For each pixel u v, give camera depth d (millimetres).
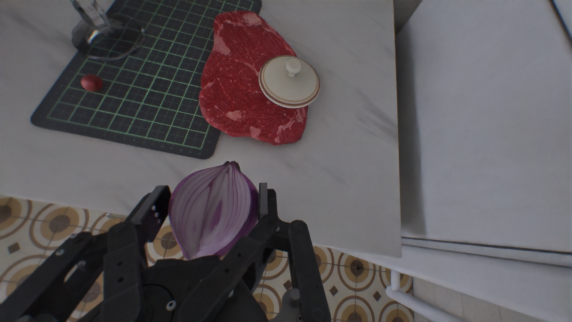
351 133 352
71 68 293
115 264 93
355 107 372
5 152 247
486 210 246
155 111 296
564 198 183
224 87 311
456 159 301
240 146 306
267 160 307
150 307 83
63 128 265
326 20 435
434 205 323
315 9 440
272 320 88
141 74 310
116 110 286
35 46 297
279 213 285
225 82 314
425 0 461
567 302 168
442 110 347
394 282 426
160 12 355
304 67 279
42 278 89
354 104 374
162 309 84
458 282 261
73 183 250
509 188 227
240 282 97
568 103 194
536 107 218
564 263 183
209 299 81
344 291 1063
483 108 276
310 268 103
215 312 82
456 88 328
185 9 368
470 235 259
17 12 309
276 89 262
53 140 261
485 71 284
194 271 98
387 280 1122
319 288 95
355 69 404
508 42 261
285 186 299
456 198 288
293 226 126
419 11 476
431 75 392
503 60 263
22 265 856
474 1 327
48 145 258
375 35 449
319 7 445
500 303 215
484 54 291
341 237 290
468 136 290
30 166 247
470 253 264
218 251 148
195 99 314
